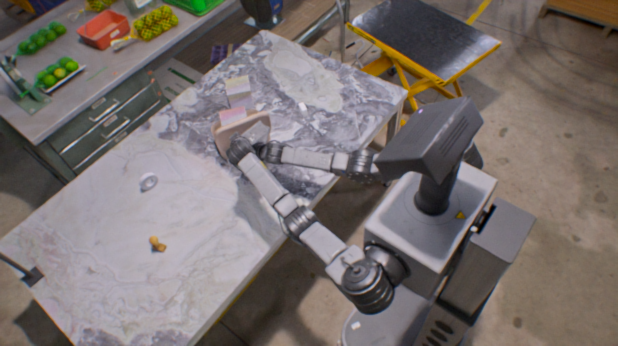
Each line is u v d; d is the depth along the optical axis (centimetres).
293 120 180.9
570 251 210.0
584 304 193.8
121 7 225.3
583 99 270.9
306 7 321.9
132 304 137.2
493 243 82.8
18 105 183.6
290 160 140.3
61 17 225.1
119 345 129.4
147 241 151.1
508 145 253.6
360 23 234.6
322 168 137.4
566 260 207.4
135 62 194.4
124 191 165.7
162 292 138.9
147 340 129.7
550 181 235.8
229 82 183.9
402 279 92.9
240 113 165.5
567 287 199.4
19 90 182.4
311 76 197.0
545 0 339.4
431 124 79.0
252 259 143.4
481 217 91.0
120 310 136.3
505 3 341.0
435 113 81.8
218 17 363.1
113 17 212.9
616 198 225.6
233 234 149.9
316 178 161.5
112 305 137.5
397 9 239.7
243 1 304.1
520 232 83.7
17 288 223.8
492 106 273.8
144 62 196.3
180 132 182.5
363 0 359.9
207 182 164.8
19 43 204.3
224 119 164.3
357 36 330.2
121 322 133.8
